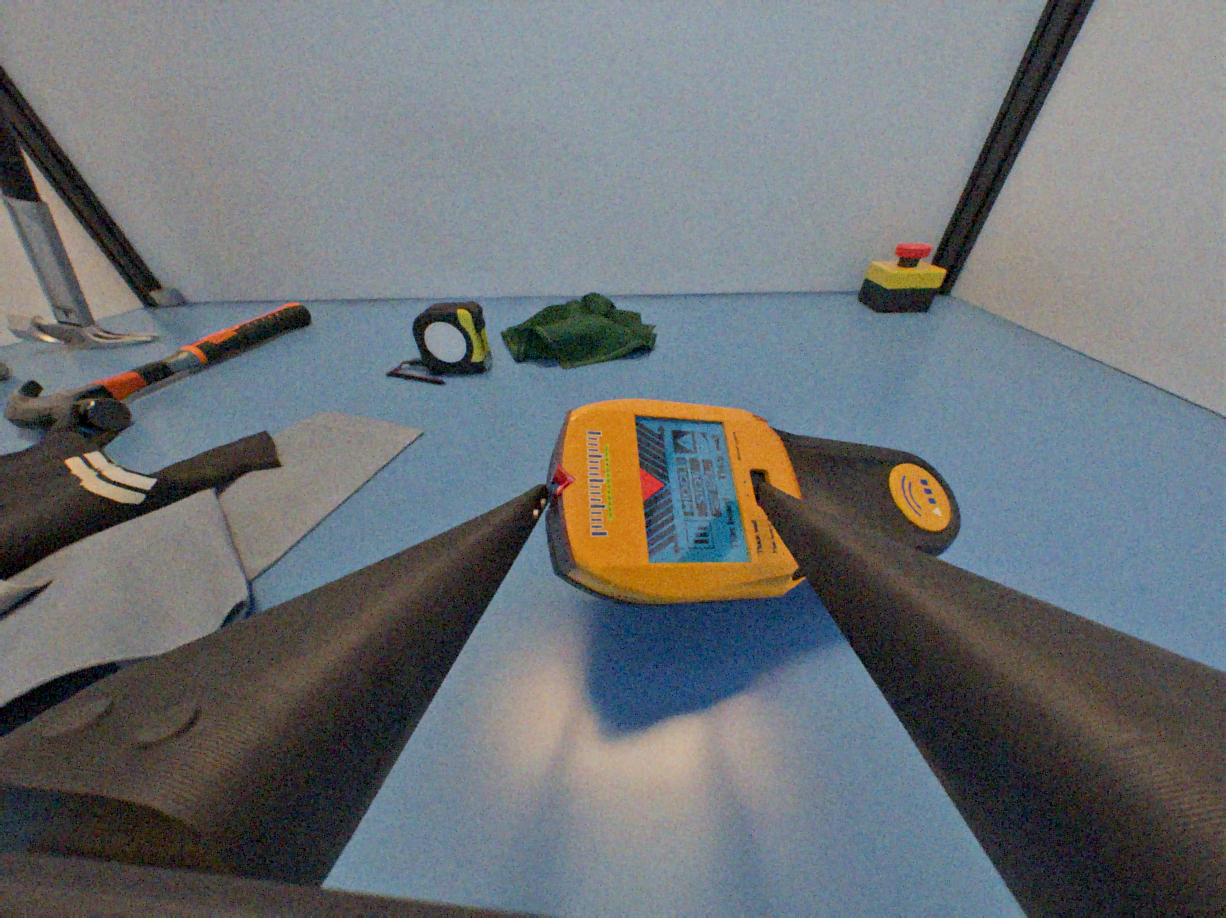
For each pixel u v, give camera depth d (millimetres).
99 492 227
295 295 718
